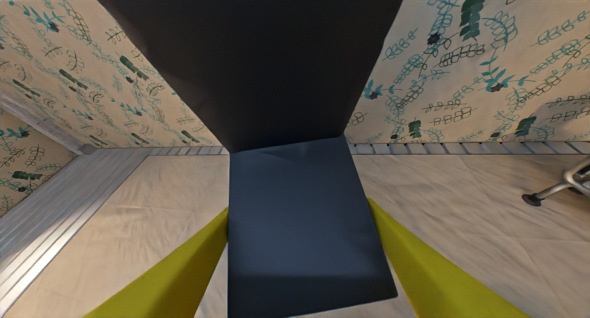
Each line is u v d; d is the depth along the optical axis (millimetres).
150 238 398
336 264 87
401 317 246
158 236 398
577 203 303
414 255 67
